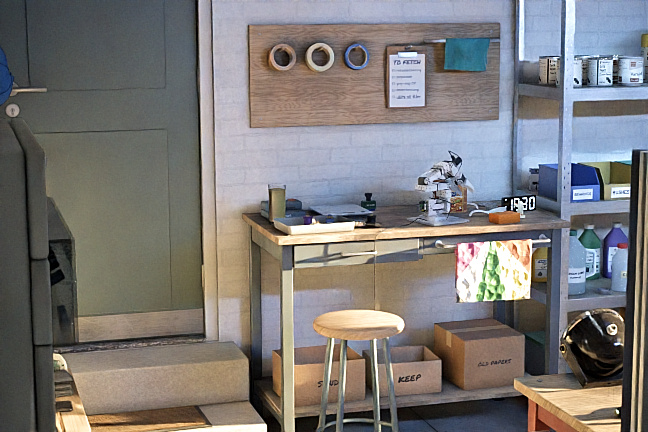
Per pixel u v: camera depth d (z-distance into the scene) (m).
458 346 4.937
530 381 2.939
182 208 4.998
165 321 5.048
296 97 4.989
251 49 4.909
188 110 4.945
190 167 4.982
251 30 4.897
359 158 5.122
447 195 4.774
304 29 4.956
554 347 4.861
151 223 4.969
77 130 4.836
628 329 1.748
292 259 4.508
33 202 0.911
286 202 4.884
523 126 5.305
